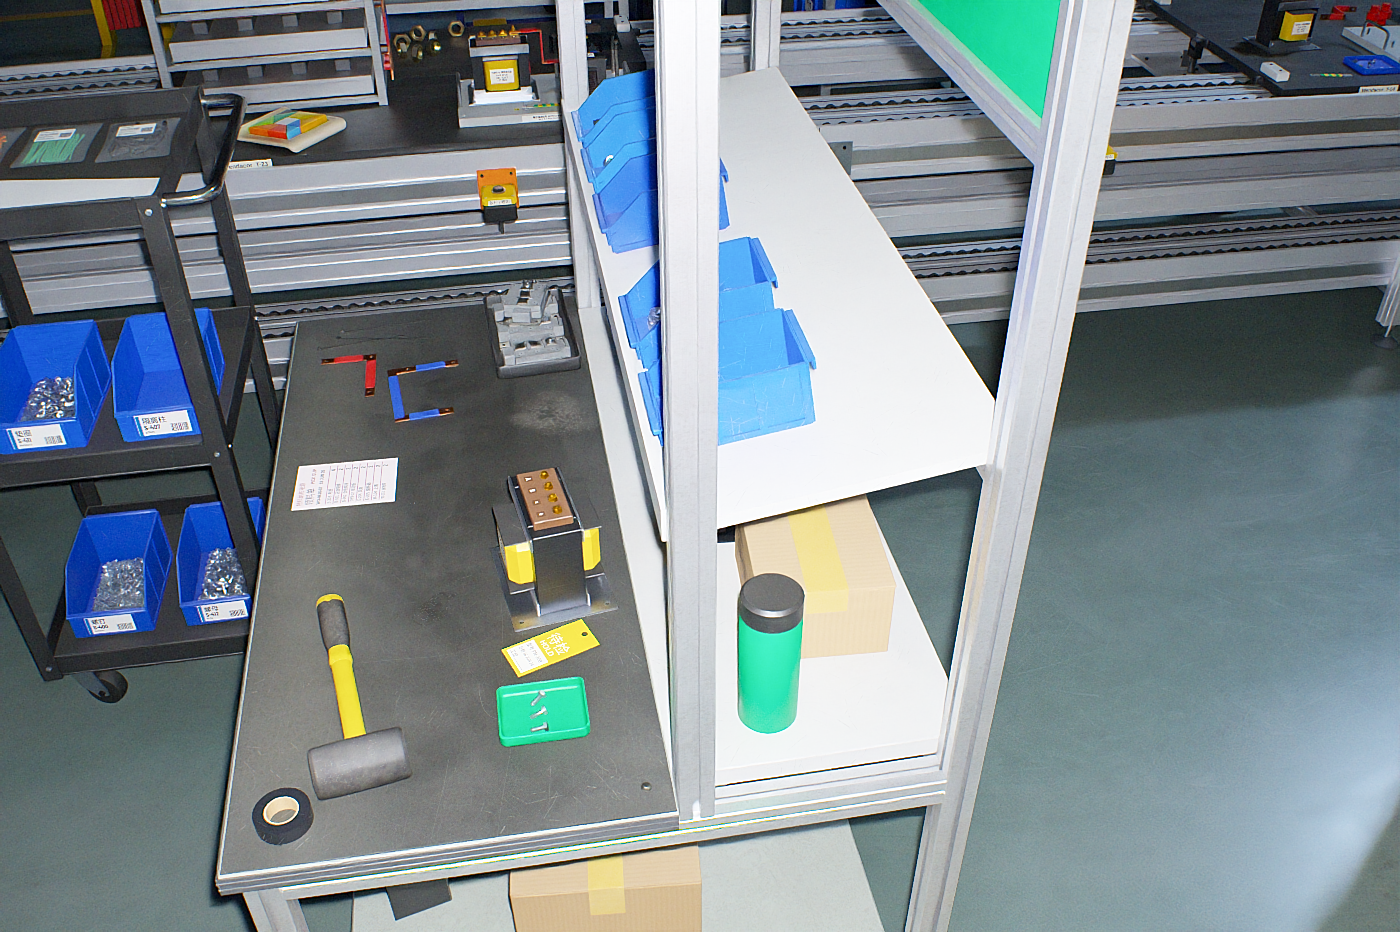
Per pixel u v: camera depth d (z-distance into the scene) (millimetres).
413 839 1289
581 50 1888
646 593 1586
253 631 1530
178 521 2692
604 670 1481
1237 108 2994
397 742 1322
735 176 1678
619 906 1721
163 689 2461
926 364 1280
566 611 1556
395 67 3105
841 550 1484
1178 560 2768
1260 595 2677
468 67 3101
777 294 1429
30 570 2739
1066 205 969
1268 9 3212
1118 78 912
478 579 1607
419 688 1457
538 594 1529
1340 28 3391
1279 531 2846
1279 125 3042
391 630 1533
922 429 1199
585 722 1411
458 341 2068
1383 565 2752
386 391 1950
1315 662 2518
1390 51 3185
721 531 1675
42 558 2771
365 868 1279
